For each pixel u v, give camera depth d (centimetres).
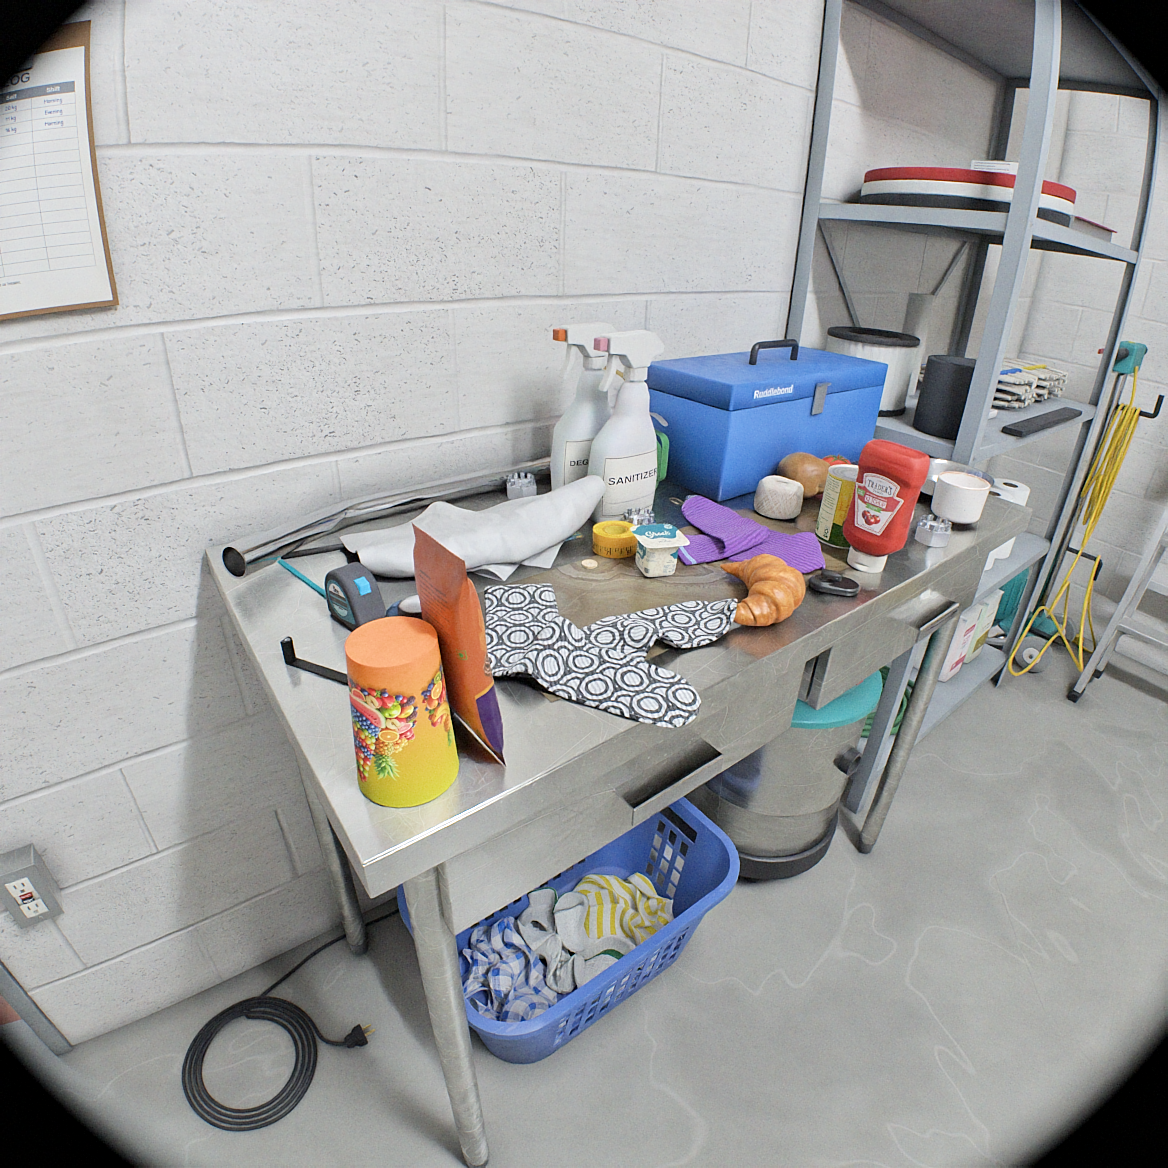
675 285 119.2
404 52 76.7
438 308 93.9
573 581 80.3
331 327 85.8
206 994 114.1
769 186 123.7
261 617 71.0
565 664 63.0
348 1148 93.0
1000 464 249.7
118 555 79.9
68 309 65.7
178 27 61.1
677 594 78.2
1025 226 99.0
